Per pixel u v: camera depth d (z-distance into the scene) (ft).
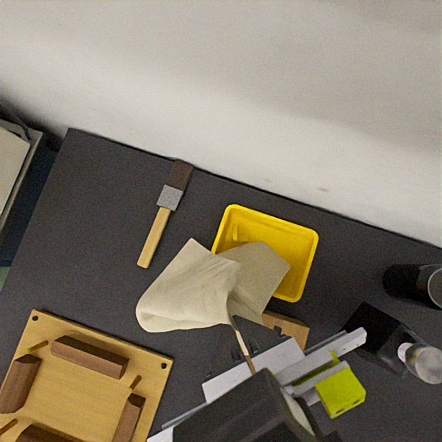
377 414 1.615
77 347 1.562
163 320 1.681
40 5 0.803
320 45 0.619
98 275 1.733
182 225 1.758
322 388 0.707
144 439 1.586
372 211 1.553
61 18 0.828
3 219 1.850
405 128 0.792
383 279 1.662
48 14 0.830
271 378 0.511
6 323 1.711
